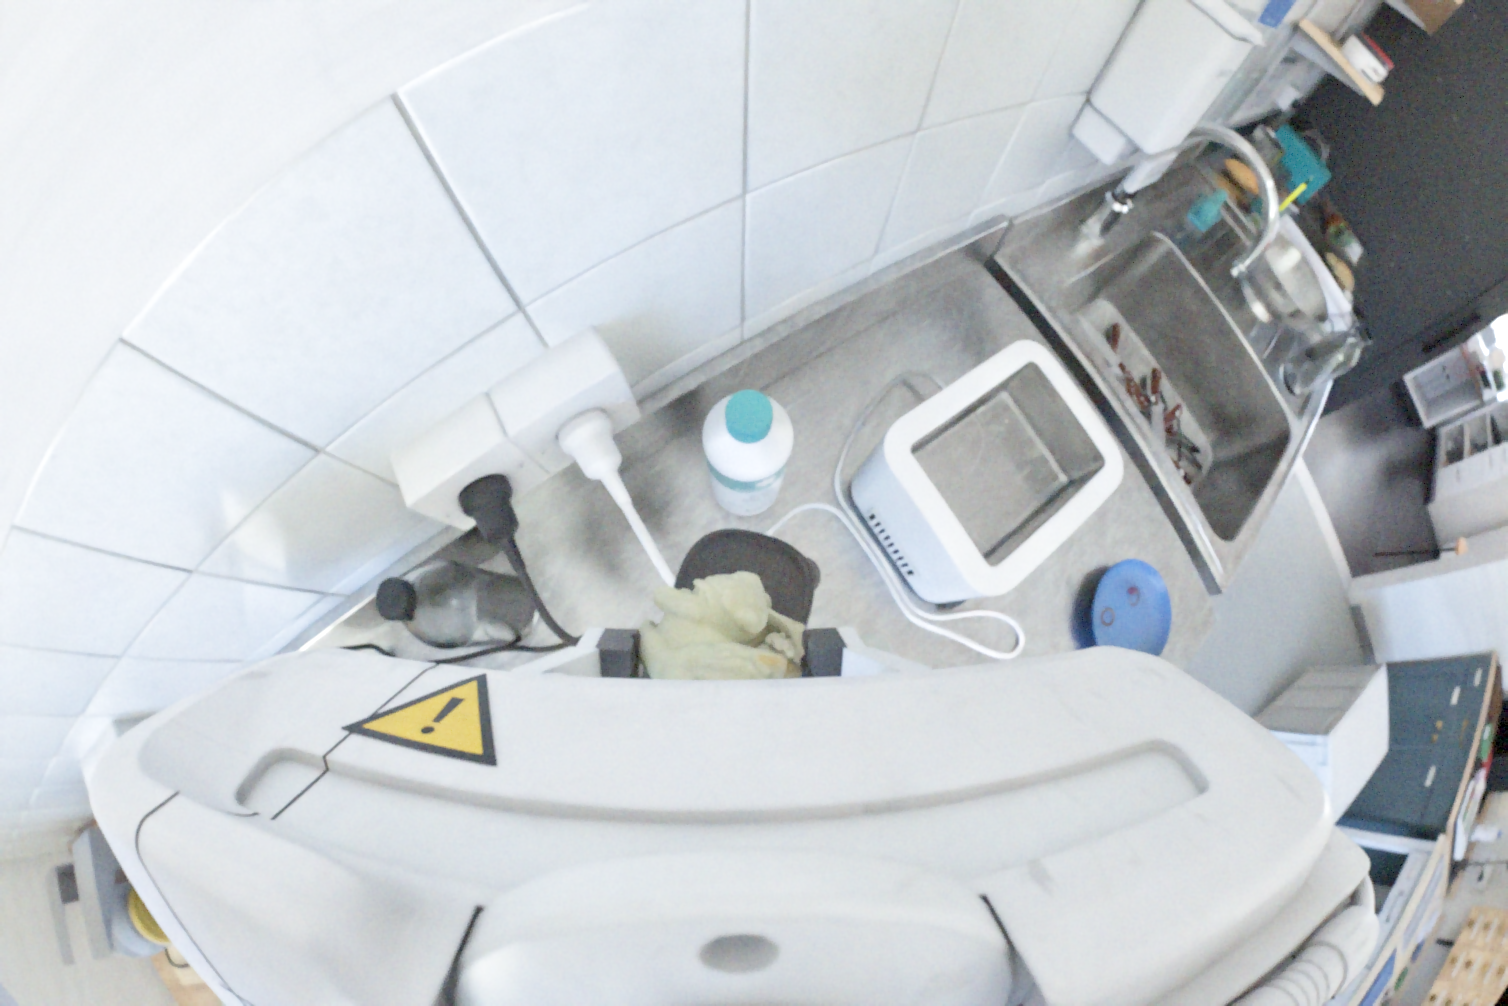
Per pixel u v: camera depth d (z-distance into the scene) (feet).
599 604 1.599
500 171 0.594
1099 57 0.997
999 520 1.463
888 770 0.209
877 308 1.759
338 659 0.268
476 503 1.018
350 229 0.507
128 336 0.331
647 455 1.717
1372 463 5.086
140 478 0.473
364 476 0.941
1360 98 1.673
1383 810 2.155
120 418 0.383
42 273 0.170
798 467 1.730
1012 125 1.175
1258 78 1.660
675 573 1.631
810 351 1.761
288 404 0.649
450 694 0.252
